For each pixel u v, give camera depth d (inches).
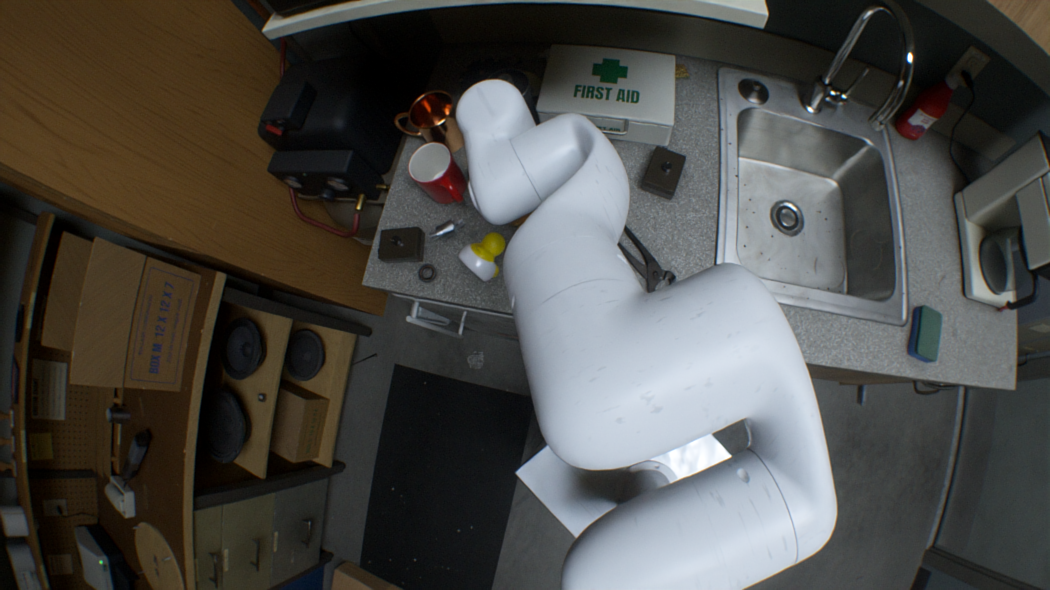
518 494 56.85
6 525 12.11
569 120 14.14
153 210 25.02
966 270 19.01
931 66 17.03
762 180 31.62
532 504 56.11
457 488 58.59
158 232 25.96
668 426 6.73
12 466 16.90
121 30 16.43
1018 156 11.78
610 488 27.59
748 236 30.87
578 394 7.06
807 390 6.30
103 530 30.17
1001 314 17.66
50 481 24.29
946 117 20.08
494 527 56.15
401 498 59.74
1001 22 8.55
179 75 23.80
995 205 15.29
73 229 30.99
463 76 30.07
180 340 31.60
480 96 15.24
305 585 52.56
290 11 14.11
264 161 36.95
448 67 32.46
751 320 6.53
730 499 7.06
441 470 59.70
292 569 47.15
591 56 26.58
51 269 27.37
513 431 59.17
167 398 31.77
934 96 17.53
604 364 7.07
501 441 59.14
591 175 11.42
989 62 12.26
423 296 27.87
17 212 20.65
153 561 27.62
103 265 21.83
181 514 28.57
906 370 19.80
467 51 32.53
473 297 27.15
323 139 29.87
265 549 41.83
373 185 34.83
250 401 46.86
